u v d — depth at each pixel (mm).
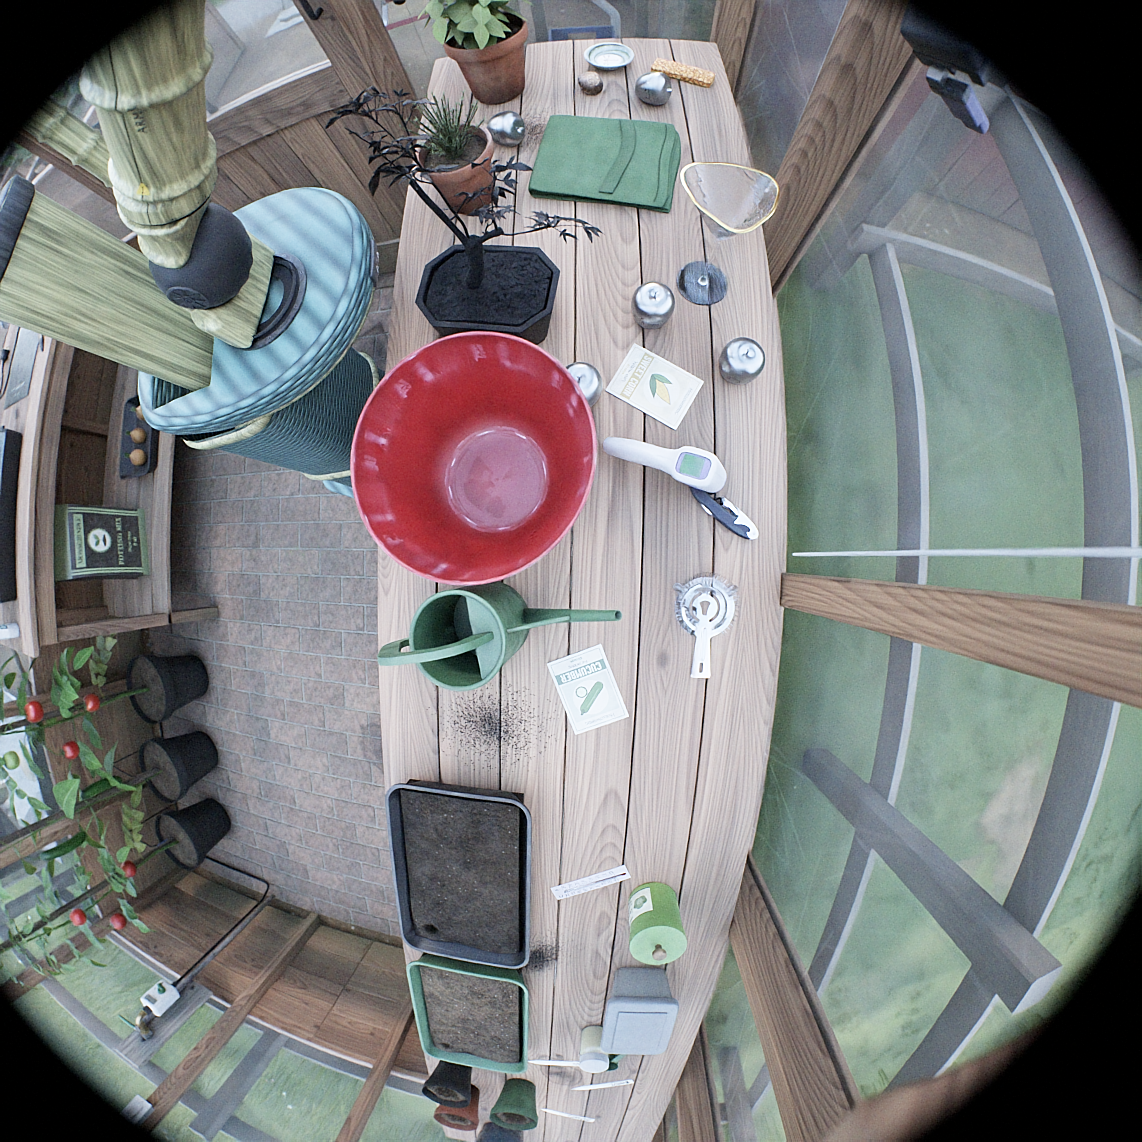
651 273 535
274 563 1521
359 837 1529
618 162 509
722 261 519
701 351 532
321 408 646
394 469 511
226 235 302
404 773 618
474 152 466
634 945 483
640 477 551
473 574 463
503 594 513
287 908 1628
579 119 518
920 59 102
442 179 471
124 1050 609
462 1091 550
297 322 422
